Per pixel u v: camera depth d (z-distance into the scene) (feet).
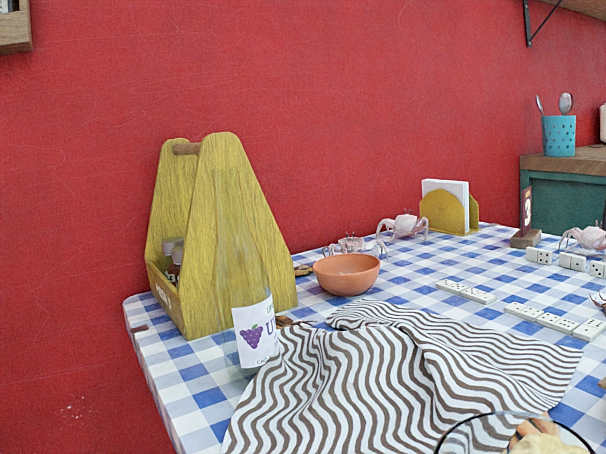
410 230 3.004
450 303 1.955
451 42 3.505
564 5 4.195
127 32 2.269
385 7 3.116
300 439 1.147
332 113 3.025
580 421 1.073
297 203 2.993
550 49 4.273
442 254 2.657
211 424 1.266
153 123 2.433
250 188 1.880
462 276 2.264
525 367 1.372
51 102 2.131
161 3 2.333
